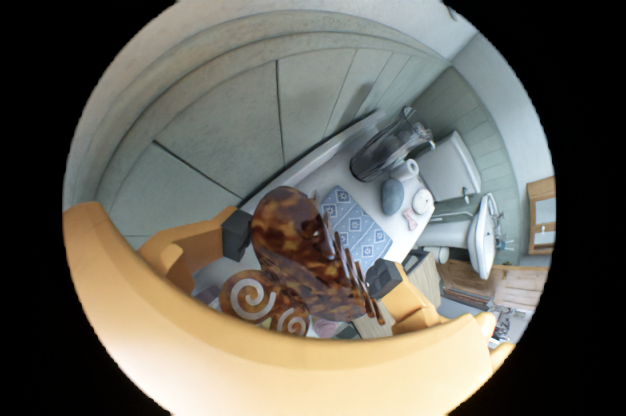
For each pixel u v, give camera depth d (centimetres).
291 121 14.3
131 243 6.3
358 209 32.3
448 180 64.0
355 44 6.4
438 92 41.9
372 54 9.0
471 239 50.3
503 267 32.1
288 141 18.0
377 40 6.3
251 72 5.8
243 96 7.3
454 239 75.7
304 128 17.7
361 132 31.1
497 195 39.2
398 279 5.6
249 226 5.8
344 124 26.6
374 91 19.5
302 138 20.1
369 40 6.2
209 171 11.2
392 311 5.6
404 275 6.0
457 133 47.4
